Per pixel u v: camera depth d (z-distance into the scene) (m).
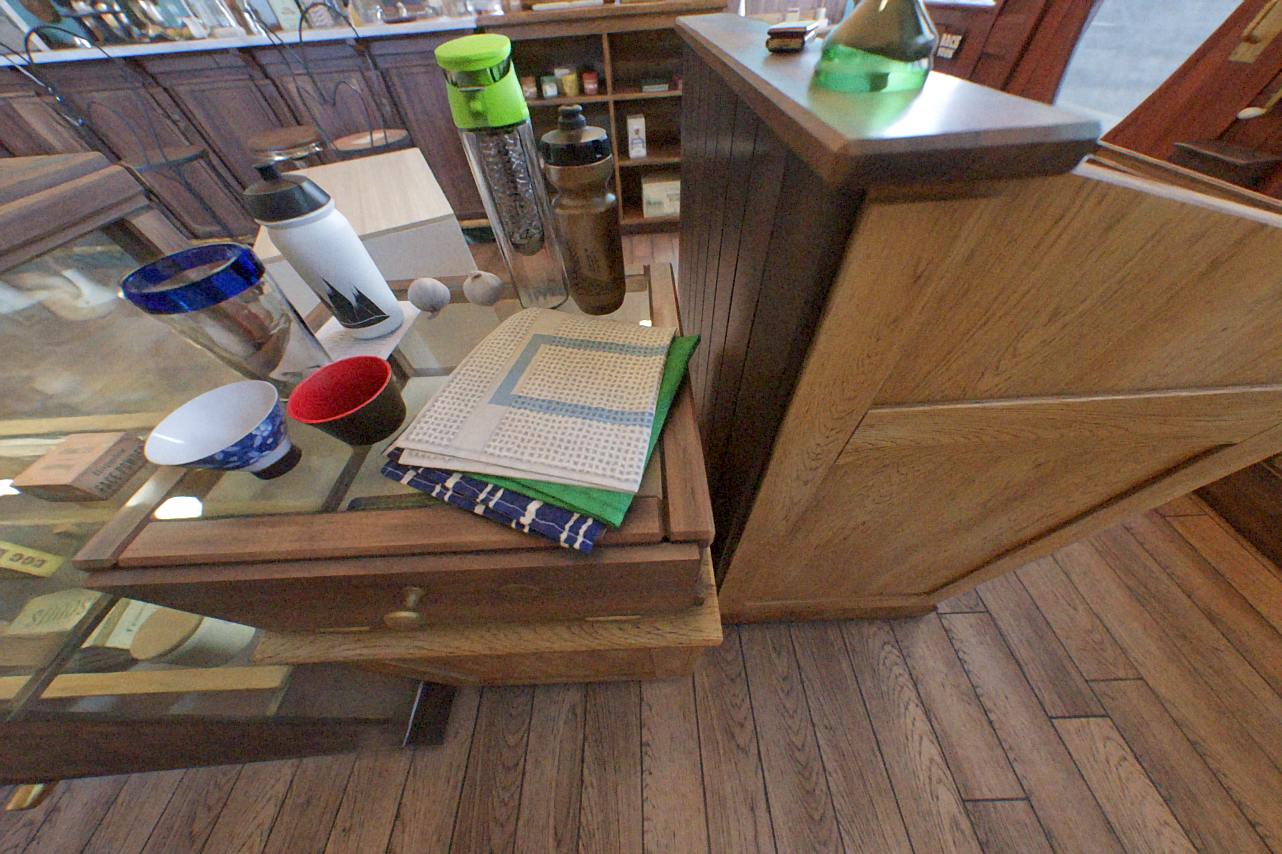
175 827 0.811
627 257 2.378
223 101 2.010
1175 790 0.767
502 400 0.358
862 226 0.208
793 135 0.216
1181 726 0.829
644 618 0.456
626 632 0.448
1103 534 1.107
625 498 0.292
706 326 0.675
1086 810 0.756
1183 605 0.979
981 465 0.423
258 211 0.356
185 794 0.845
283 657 0.451
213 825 0.810
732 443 0.511
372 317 0.455
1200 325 0.276
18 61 1.799
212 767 0.872
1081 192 0.203
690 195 0.790
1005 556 0.658
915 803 0.775
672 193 2.398
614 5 1.715
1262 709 0.840
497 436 0.329
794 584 0.776
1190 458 0.424
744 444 0.444
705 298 0.669
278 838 0.792
